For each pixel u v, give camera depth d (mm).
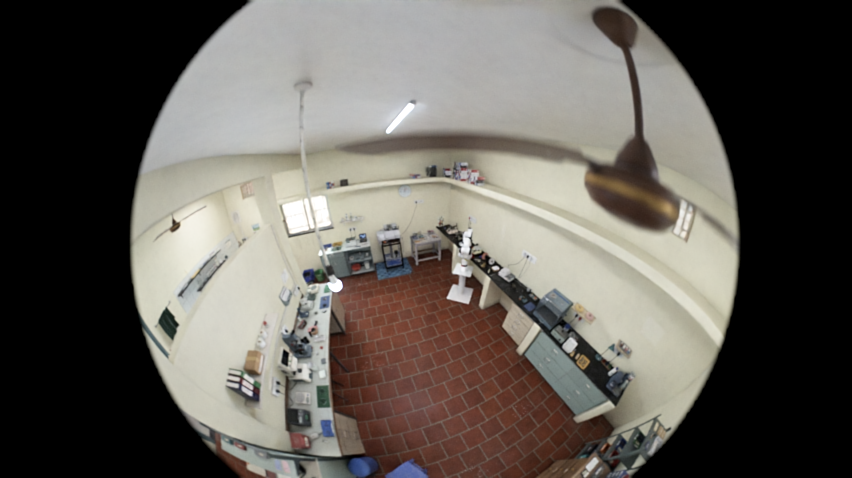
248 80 145
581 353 1348
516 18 126
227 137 388
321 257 3467
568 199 1657
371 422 1310
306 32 110
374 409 1490
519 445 936
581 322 1592
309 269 3836
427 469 778
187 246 835
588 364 1183
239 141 558
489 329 2753
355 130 1584
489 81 532
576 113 596
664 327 480
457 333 2714
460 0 101
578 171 1430
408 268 4407
